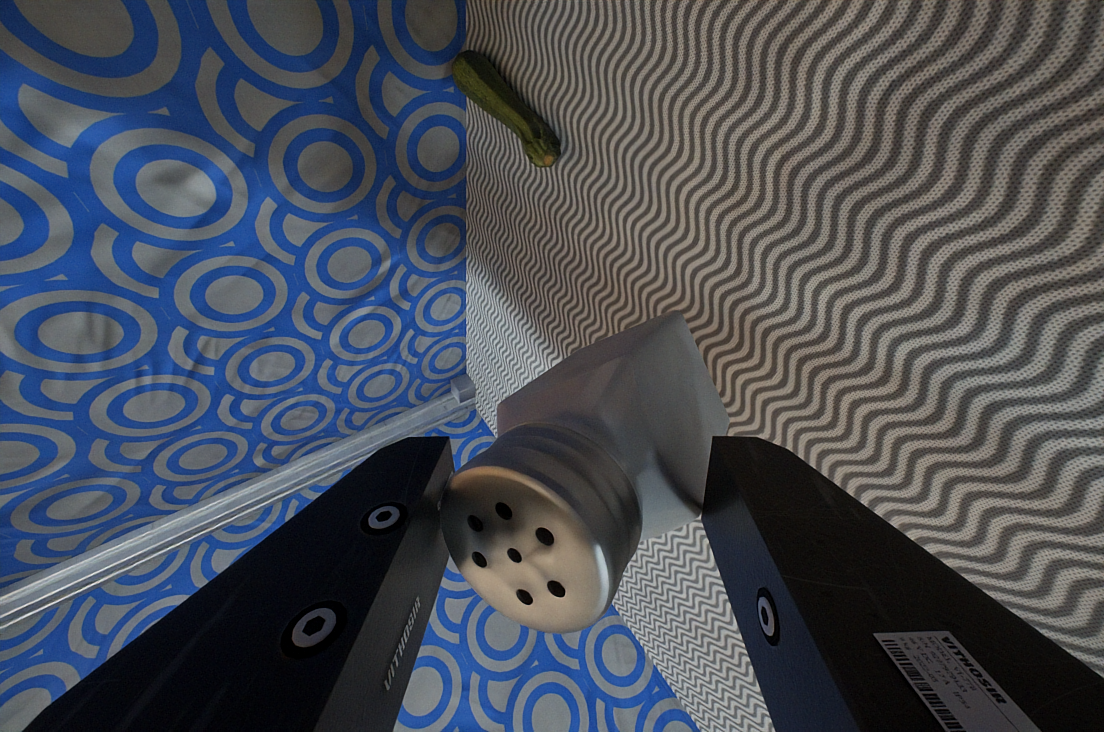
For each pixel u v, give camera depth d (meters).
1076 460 0.201
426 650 0.637
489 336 0.709
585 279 0.446
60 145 0.344
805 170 0.244
